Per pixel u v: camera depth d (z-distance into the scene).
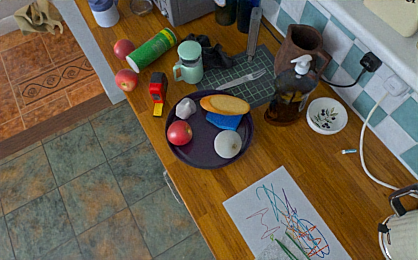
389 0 0.496
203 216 0.794
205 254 1.586
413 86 0.485
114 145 1.884
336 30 0.837
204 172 0.849
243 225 0.781
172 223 1.662
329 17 0.839
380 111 0.836
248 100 0.951
